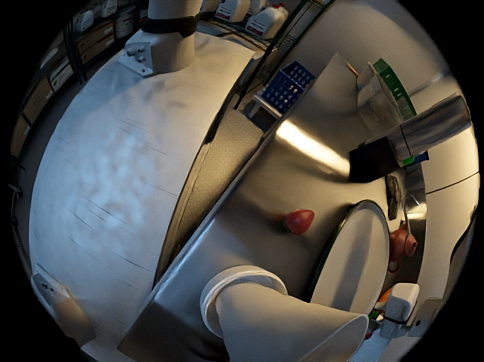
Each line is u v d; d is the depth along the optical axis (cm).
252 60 81.2
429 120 8.1
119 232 18.4
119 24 56.5
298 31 77.7
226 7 50.1
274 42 59.5
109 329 10.6
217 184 102.5
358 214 18.2
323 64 91.5
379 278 18.9
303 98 20.6
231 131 114.8
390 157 15.7
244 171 14.8
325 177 18.0
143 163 22.2
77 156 16.9
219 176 104.1
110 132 20.6
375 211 20.2
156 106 24.8
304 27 71.8
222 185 103.5
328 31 63.9
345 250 15.9
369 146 18.2
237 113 120.6
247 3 48.7
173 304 9.4
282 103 100.9
